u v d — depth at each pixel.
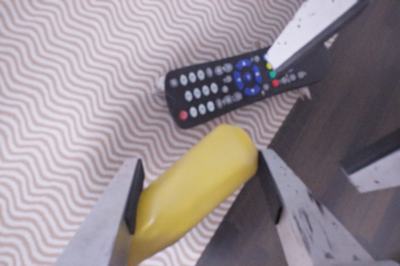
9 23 0.239
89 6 0.255
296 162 0.280
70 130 0.237
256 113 0.277
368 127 0.304
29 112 0.233
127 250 0.091
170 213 0.097
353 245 0.073
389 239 0.290
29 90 0.235
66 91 0.241
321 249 0.072
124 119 0.248
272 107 0.281
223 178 0.100
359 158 0.072
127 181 0.100
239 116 0.272
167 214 0.096
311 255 0.071
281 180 0.097
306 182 0.279
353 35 0.317
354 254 0.070
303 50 0.074
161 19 0.269
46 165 0.230
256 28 0.289
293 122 0.285
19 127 0.229
